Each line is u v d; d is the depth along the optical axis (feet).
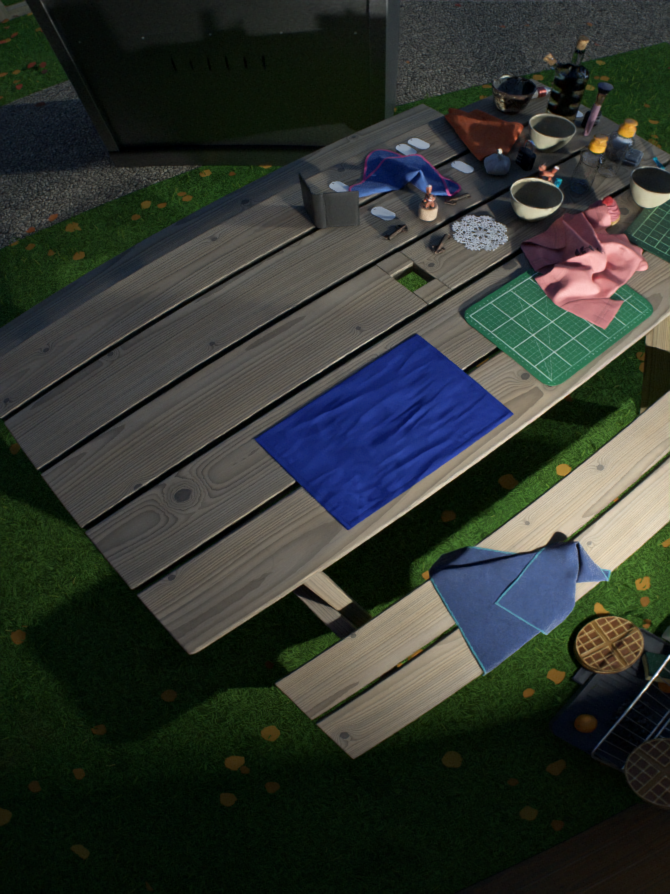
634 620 4.836
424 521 5.300
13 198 7.171
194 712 4.762
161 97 5.969
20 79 8.355
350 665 3.553
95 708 4.796
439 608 3.657
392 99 6.743
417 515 5.324
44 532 5.441
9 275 6.648
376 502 2.944
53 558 5.341
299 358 3.264
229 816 4.385
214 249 3.585
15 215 7.037
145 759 4.606
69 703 4.817
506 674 4.750
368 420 3.106
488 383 3.149
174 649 4.983
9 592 5.231
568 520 3.812
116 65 5.483
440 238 3.526
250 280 3.480
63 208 7.002
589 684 4.592
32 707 4.807
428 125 3.936
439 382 3.163
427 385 3.161
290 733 4.661
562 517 3.822
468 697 4.697
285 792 4.455
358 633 3.627
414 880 4.096
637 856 3.542
